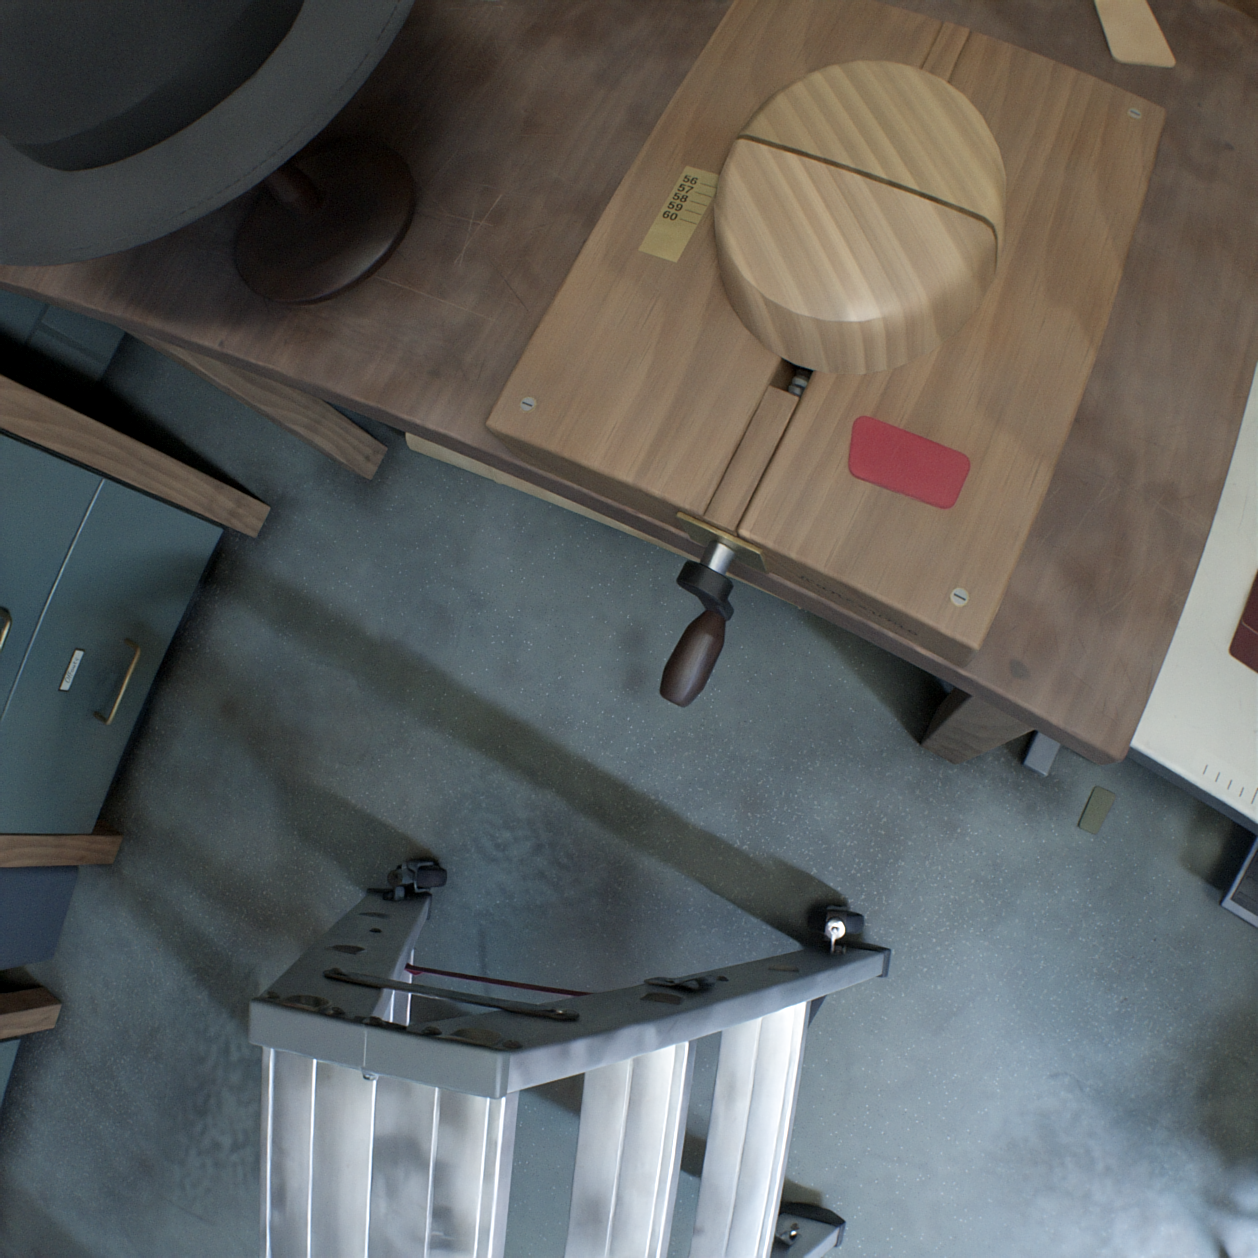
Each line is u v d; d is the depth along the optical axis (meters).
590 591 1.433
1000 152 0.399
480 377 0.541
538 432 0.464
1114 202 0.379
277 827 1.567
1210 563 0.493
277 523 1.614
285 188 0.528
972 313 0.401
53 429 1.128
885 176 0.375
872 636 0.485
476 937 1.447
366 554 1.554
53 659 1.321
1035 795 1.216
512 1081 0.630
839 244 0.379
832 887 1.295
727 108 0.446
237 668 1.615
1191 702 0.493
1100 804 1.182
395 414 0.557
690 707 1.376
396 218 0.555
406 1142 0.654
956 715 0.848
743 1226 1.014
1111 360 0.430
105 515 1.284
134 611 1.434
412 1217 0.649
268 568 1.612
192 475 1.410
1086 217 0.384
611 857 1.394
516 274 0.540
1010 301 0.396
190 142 0.359
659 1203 0.813
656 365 0.448
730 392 0.436
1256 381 0.483
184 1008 1.605
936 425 0.405
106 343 1.754
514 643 1.464
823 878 1.300
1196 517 0.412
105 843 1.628
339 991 0.755
